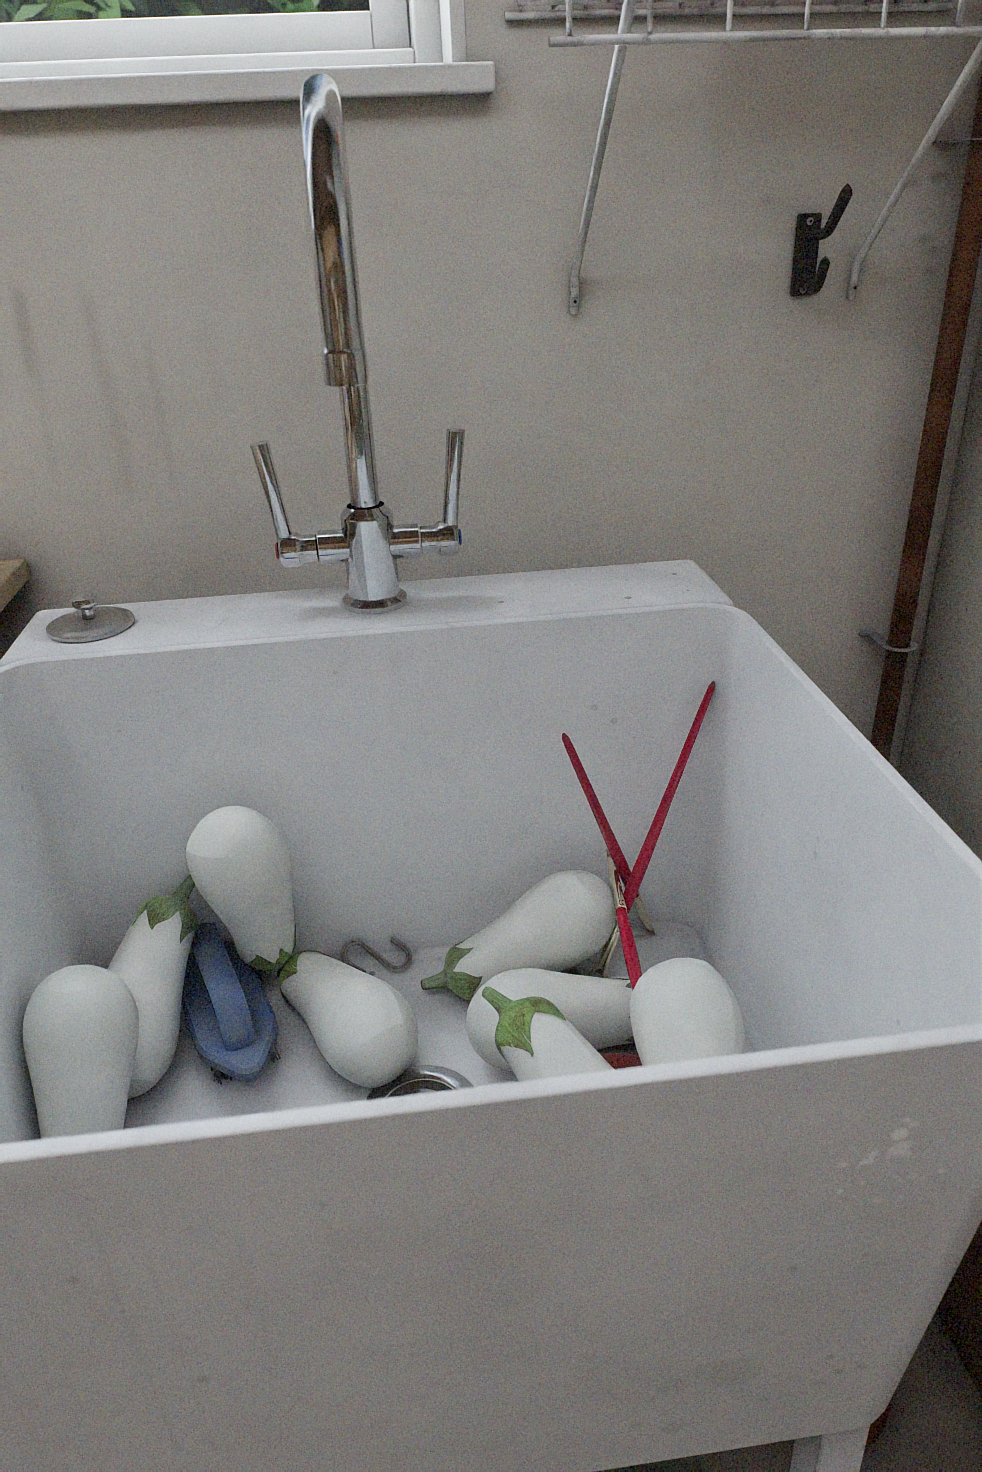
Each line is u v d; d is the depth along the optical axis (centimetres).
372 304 83.8
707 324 87.9
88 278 80.3
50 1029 65.9
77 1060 66.0
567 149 80.0
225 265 81.0
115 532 90.4
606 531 96.1
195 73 73.1
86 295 80.8
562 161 80.4
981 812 97.8
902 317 89.7
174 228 79.3
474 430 89.9
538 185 81.0
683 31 77.0
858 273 86.5
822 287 87.6
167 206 78.5
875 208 84.9
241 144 77.1
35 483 87.5
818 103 80.6
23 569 89.2
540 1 69.0
